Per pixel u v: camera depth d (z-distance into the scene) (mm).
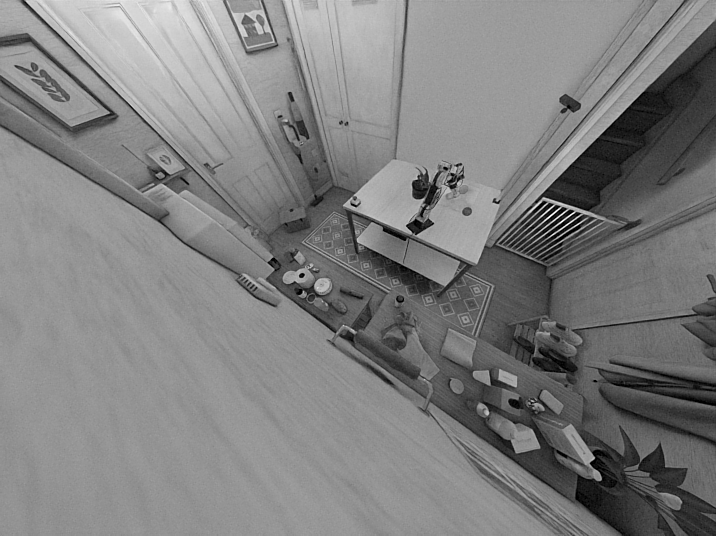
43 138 225
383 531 61
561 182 1770
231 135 1506
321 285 1058
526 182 1368
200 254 352
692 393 554
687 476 552
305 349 236
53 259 74
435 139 1424
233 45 1188
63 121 818
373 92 1476
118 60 896
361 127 1797
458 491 128
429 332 877
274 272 1179
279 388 107
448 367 793
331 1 1136
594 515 617
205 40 1111
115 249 123
